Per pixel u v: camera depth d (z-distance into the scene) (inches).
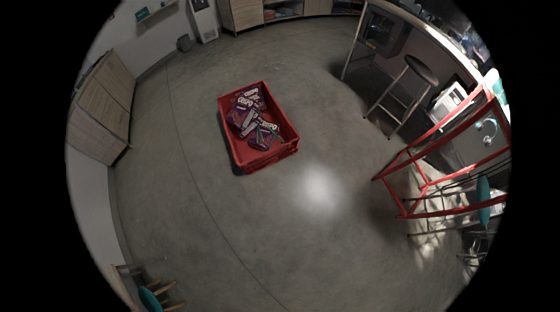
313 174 38.62
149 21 36.60
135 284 15.25
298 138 33.42
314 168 39.30
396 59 44.28
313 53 62.80
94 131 19.67
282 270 28.34
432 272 22.39
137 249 24.74
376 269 27.12
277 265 28.90
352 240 31.34
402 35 24.79
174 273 24.41
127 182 34.40
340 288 25.61
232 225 32.70
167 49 62.25
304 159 40.29
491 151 18.06
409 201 34.80
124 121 37.75
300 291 25.71
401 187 36.77
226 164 39.26
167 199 33.95
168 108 48.44
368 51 46.06
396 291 22.49
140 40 41.41
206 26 61.47
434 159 40.72
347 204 35.33
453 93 19.11
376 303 21.73
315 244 31.26
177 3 40.57
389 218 33.16
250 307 22.87
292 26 79.93
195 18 52.07
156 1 29.04
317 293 25.31
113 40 24.17
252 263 28.85
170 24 49.57
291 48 64.47
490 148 18.42
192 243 29.56
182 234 30.25
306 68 56.87
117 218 26.57
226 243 30.61
